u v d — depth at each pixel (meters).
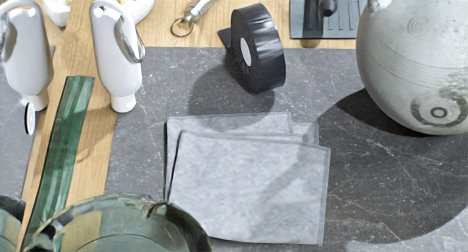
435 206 1.016
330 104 1.108
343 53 1.158
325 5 1.153
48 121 1.107
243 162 1.048
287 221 0.996
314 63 1.149
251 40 1.070
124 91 1.083
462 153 1.059
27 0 0.893
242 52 1.115
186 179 1.035
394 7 0.988
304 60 1.152
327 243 0.992
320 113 1.100
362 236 0.996
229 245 0.994
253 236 0.990
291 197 1.017
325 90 1.122
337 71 1.140
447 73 0.961
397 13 0.983
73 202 1.035
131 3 1.188
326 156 1.058
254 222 0.999
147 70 1.150
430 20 0.966
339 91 1.120
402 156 1.058
